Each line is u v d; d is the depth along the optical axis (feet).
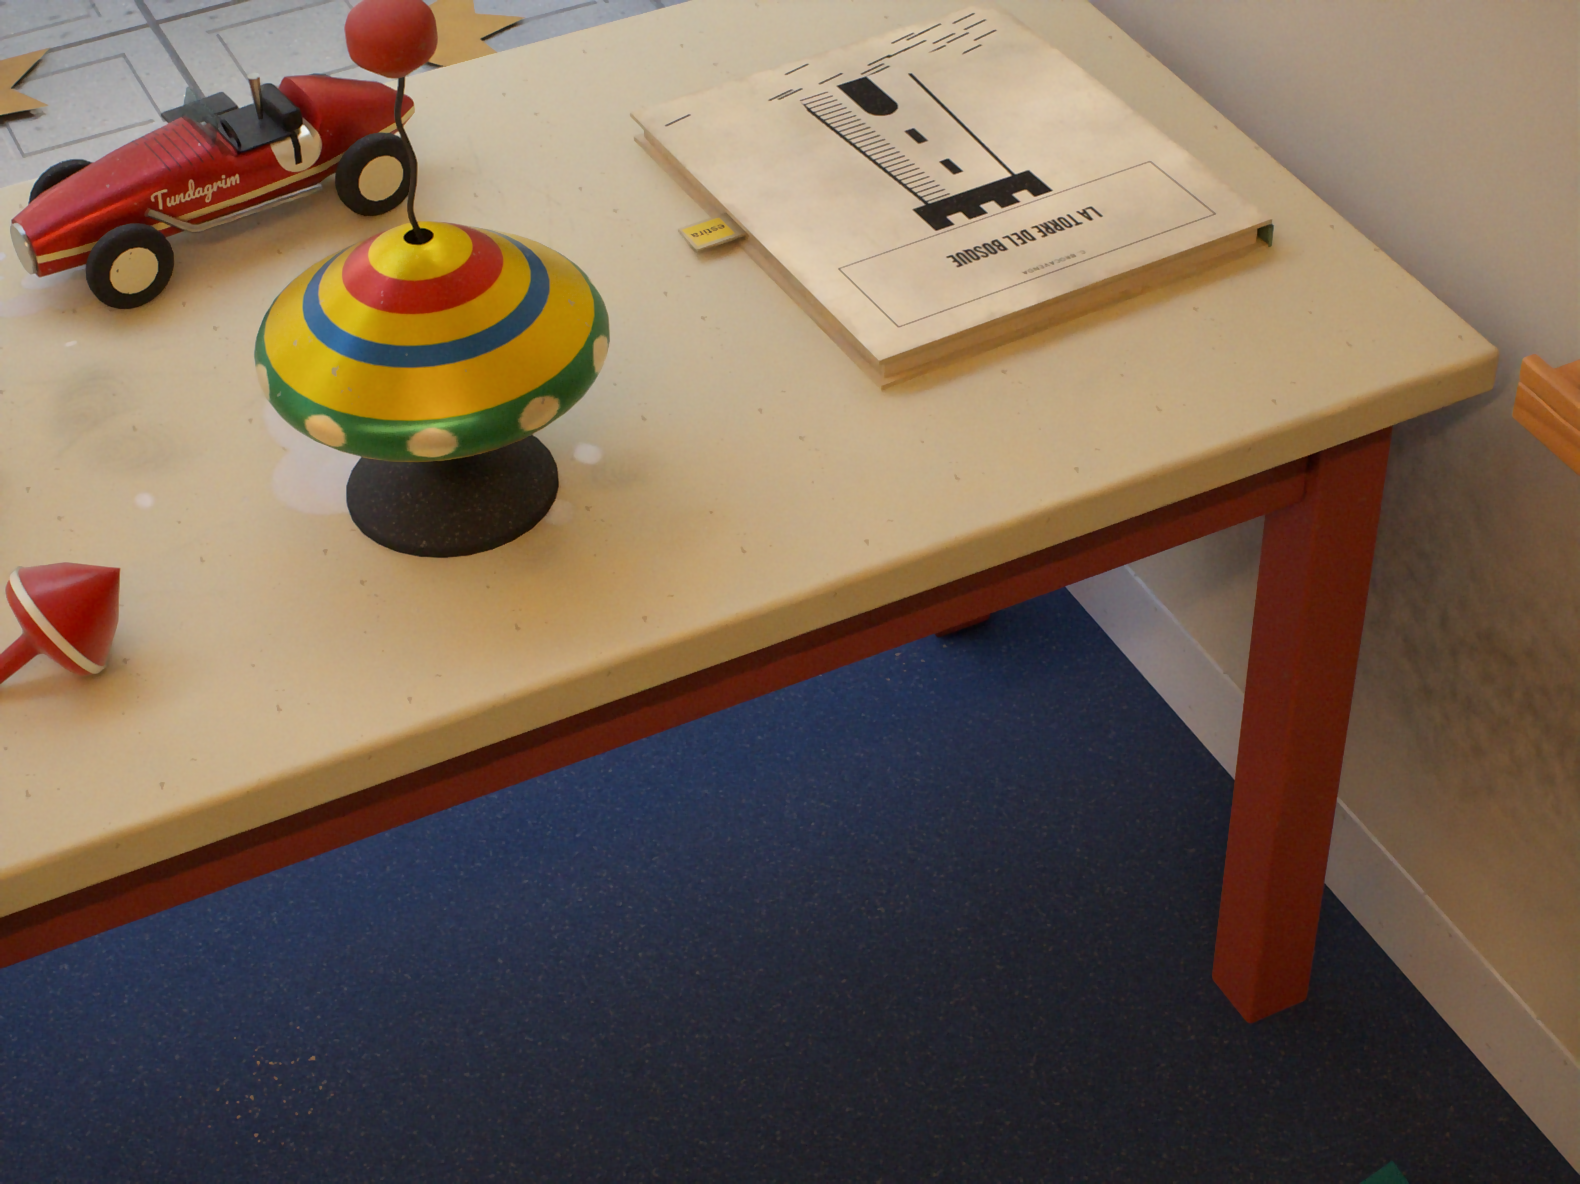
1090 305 4.102
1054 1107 4.877
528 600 3.647
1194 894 5.248
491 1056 4.994
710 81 4.624
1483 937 4.790
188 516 3.796
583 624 3.609
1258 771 4.646
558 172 4.424
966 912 5.228
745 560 3.697
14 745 3.463
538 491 3.784
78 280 4.231
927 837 5.377
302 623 3.624
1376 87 4.269
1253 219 4.181
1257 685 4.551
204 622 3.630
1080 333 4.063
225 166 4.175
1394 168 4.295
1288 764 4.562
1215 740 5.489
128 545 3.752
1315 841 4.737
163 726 3.483
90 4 7.953
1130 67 4.626
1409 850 4.931
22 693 3.535
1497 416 4.254
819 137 4.383
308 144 4.248
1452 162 4.149
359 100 4.297
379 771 3.484
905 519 3.753
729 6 4.812
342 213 4.352
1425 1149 4.785
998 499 3.780
